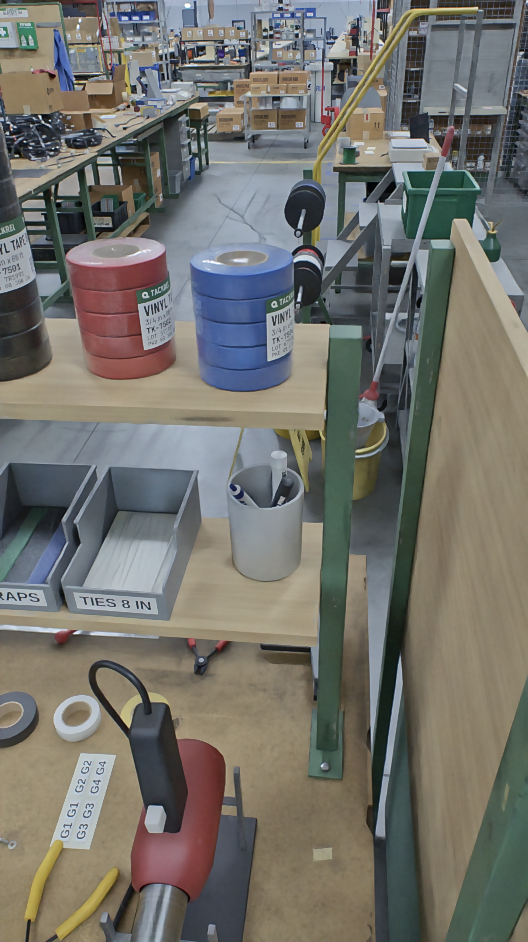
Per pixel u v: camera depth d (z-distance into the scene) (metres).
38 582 0.686
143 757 0.585
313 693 0.950
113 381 0.550
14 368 0.550
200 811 0.636
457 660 0.680
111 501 0.770
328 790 0.831
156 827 0.585
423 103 5.937
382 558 2.446
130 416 0.519
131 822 0.803
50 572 0.699
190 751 0.680
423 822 0.857
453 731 0.685
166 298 0.538
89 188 6.284
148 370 0.551
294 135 10.974
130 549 0.730
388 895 1.443
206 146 8.847
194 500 0.744
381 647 2.104
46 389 0.541
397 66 6.151
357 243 3.719
